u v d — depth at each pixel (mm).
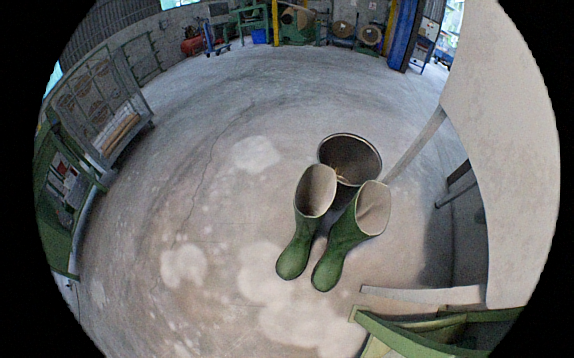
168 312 353
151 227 582
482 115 126
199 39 3058
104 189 637
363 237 292
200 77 1748
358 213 461
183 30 2648
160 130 1054
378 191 341
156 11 1375
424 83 1845
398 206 665
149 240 540
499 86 66
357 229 285
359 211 452
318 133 946
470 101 155
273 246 581
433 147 913
